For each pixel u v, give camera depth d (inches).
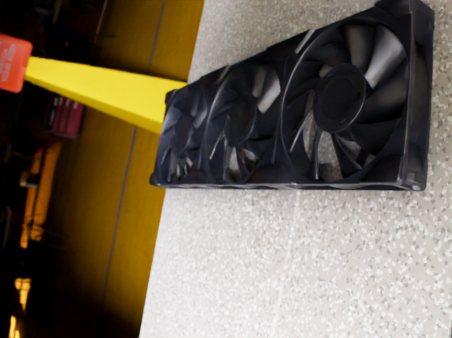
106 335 128.60
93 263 153.95
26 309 275.47
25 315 275.67
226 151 15.81
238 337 14.29
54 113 209.60
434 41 9.85
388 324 9.48
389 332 9.40
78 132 216.07
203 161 16.89
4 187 618.42
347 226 11.27
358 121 10.67
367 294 10.21
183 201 19.92
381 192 10.52
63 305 183.62
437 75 9.64
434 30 9.89
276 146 13.06
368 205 10.80
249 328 13.90
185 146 18.71
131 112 84.07
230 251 15.81
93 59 233.21
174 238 19.96
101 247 148.91
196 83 18.94
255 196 15.17
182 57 119.52
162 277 20.24
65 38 189.29
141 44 157.46
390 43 10.19
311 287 11.93
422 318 8.75
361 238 10.77
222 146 17.51
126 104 83.20
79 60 275.80
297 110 13.51
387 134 9.70
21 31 626.82
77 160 212.08
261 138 14.82
